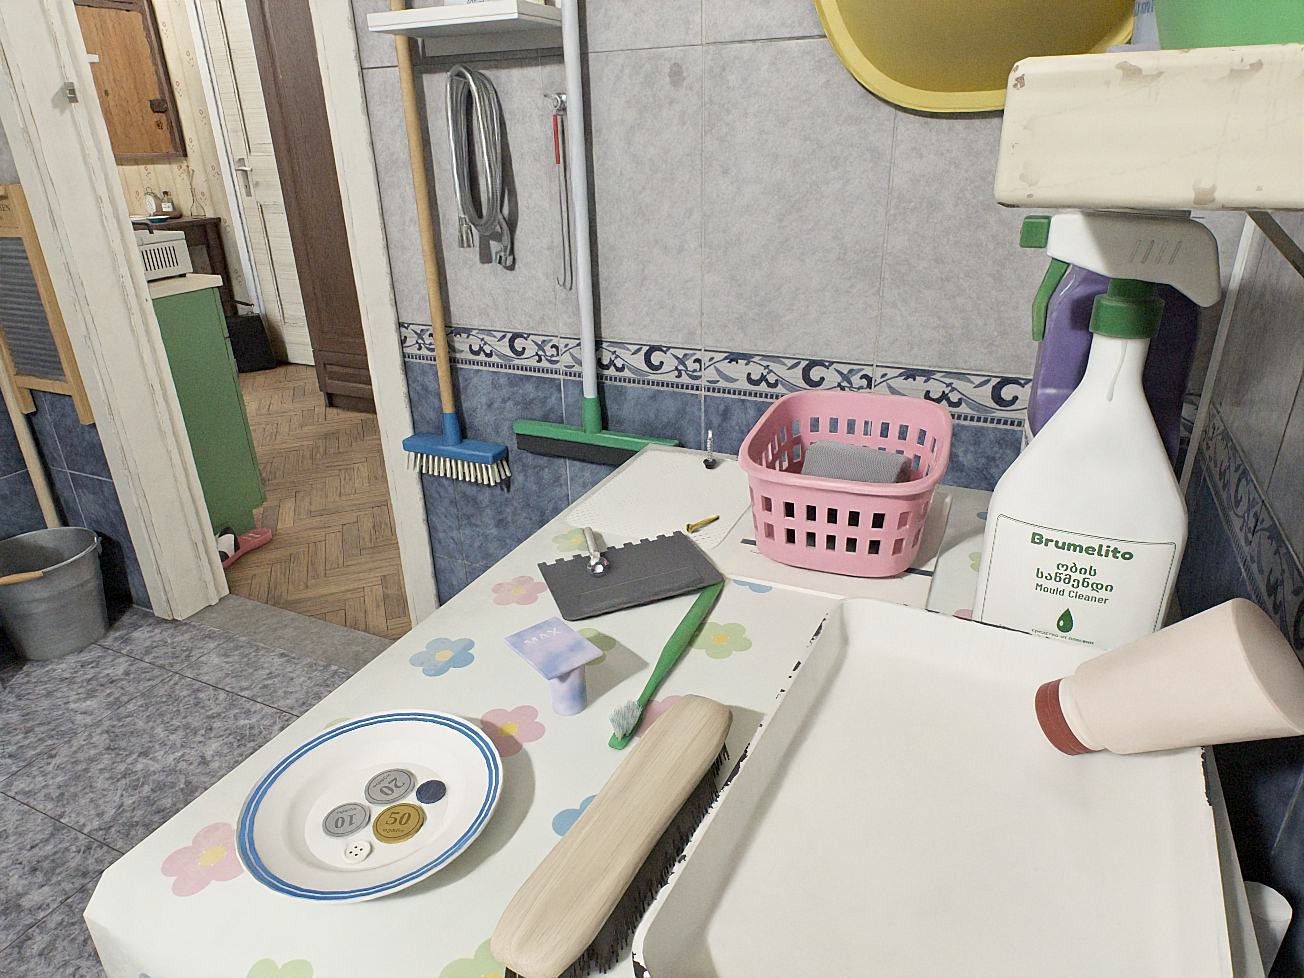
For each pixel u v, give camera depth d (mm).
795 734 445
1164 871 363
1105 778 417
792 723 443
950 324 1070
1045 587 488
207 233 4357
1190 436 1000
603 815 361
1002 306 1035
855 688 488
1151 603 470
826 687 486
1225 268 923
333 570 2388
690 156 1133
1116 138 101
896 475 660
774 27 1028
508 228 1285
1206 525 891
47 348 1917
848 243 1087
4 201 1789
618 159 1178
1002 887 359
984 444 1109
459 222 1261
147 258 2239
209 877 377
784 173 1088
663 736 407
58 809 1558
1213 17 137
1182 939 328
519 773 433
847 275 1103
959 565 623
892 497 550
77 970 1254
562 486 1446
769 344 1186
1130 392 445
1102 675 402
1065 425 463
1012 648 483
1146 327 429
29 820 1534
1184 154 98
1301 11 122
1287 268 748
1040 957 329
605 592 581
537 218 1270
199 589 2192
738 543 665
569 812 407
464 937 346
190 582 2164
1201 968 303
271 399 3963
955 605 572
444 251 1366
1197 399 982
